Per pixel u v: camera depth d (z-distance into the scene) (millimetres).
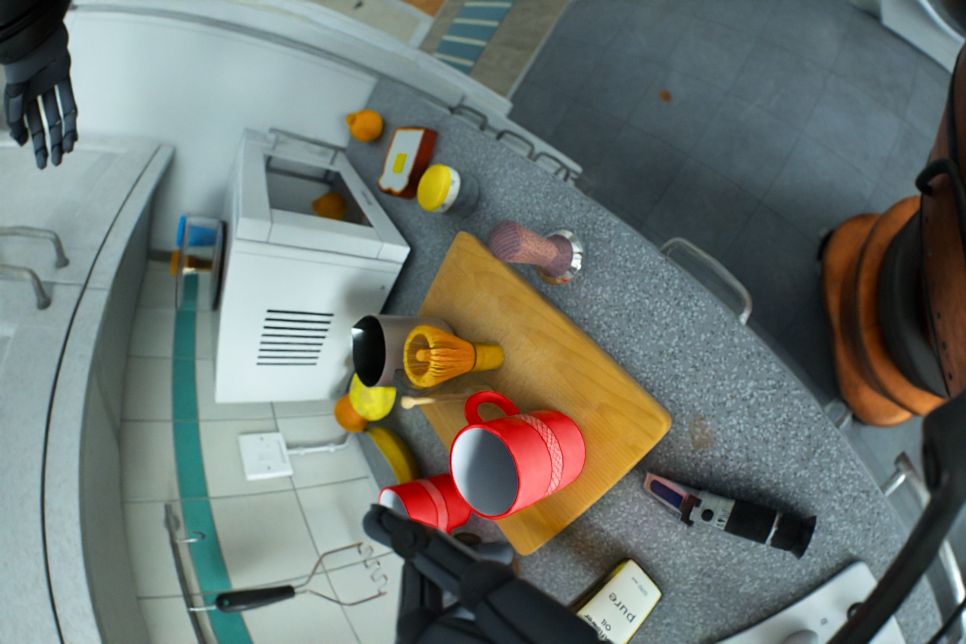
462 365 355
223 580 338
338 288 518
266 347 512
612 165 1272
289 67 615
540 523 337
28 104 75
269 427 591
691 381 266
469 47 1946
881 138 524
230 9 444
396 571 501
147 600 238
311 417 664
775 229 848
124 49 347
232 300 428
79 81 310
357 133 657
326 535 493
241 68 554
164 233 683
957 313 92
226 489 452
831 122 656
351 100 751
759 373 225
